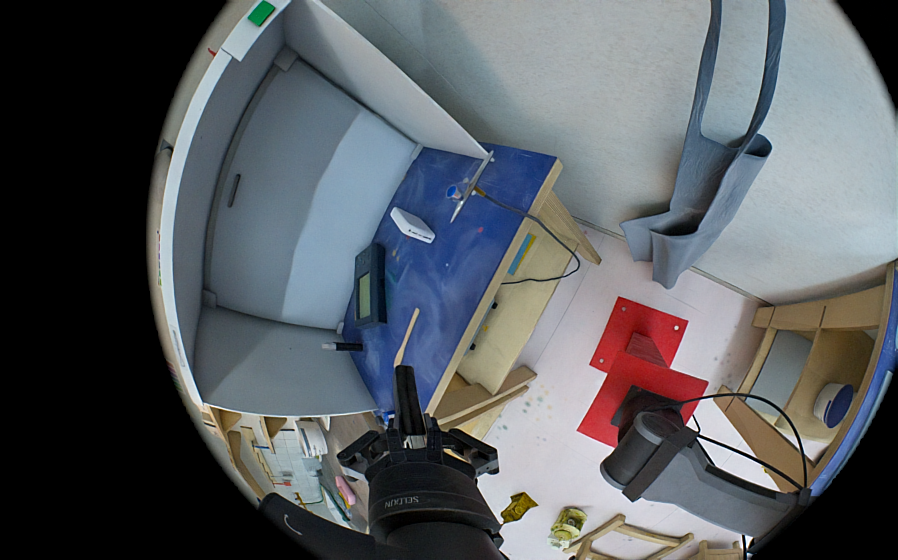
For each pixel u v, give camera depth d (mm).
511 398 943
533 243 890
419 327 440
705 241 496
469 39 325
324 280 523
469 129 773
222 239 212
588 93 354
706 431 657
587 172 665
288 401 236
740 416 434
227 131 141
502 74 403
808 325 325
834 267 220
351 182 515
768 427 264
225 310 221
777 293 550
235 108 133
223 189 193
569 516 690
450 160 557
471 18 269
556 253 838
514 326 821
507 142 739
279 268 388
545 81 374
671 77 231
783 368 463
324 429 480
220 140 125
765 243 399
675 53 192
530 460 957
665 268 706
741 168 231
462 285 421
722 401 619
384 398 434
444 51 381
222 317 197
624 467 151
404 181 637
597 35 228
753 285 648
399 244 551
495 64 378
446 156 571
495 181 462
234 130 175
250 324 290
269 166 300
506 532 749
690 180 342
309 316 494
